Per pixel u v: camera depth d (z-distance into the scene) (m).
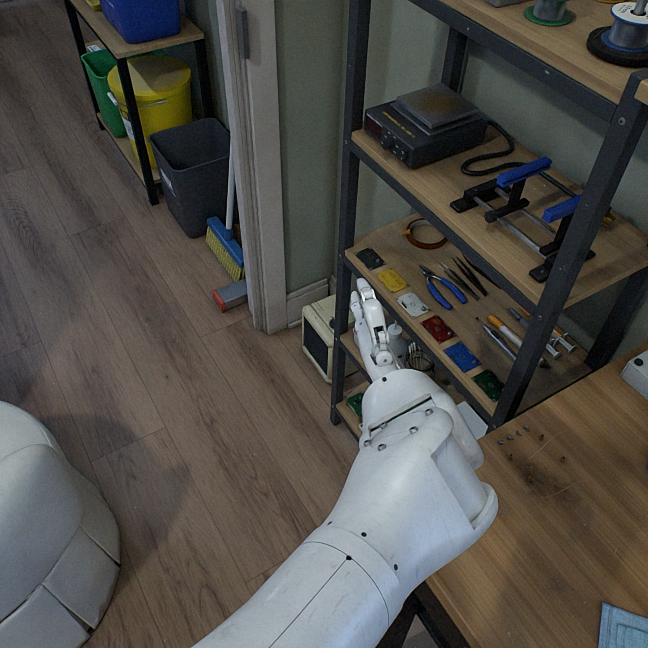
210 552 1.599
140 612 1.501
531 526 0.784
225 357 2.013
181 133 2.332
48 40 3.433
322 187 1.772
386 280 1.262
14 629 1.241
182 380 1.951
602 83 0.641
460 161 1.057
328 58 1.496
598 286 0.870
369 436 0.577
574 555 0.761
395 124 1.045
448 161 1.057
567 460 0.846
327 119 1.618
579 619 0.713
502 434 0.871
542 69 0.697
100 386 1.930
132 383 1.940
